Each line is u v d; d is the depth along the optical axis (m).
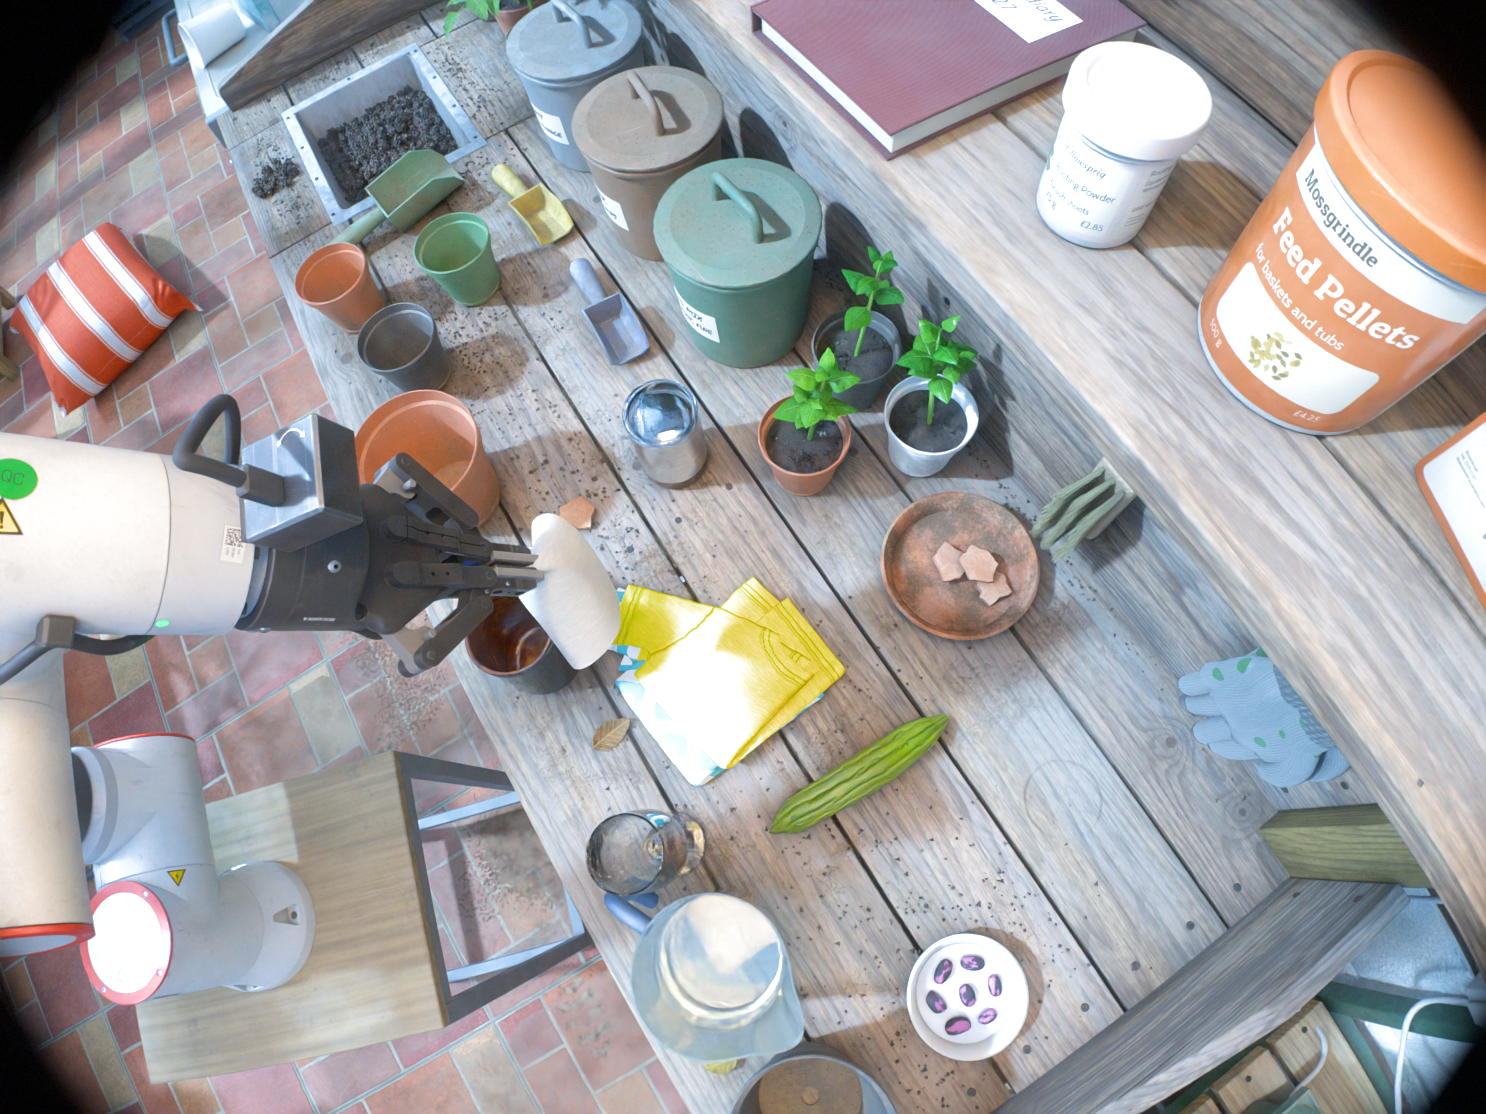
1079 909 0.643
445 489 0.422
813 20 0.367
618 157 0.740
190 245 2.157
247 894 0.742
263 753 1.638
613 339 0.846
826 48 0.359
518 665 0.733
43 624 0.246
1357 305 0.230
